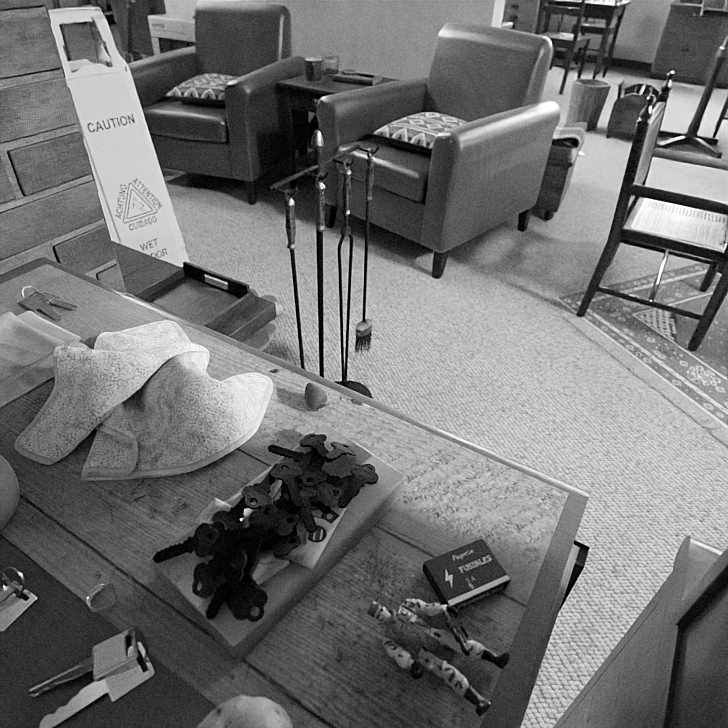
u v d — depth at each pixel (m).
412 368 1.833
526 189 2.467
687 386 1.796
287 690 0.350
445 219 2.111
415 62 2.976
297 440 0.522
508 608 0.398
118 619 0.382
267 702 0.303
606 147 3.874
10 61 0.681
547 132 2.345
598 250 2.575
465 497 0.475
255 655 0.366
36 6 0.685
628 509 1.406
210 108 2.740
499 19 2.742
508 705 0.348
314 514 0.424
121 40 6.136
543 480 0.494
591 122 4.139
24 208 0.761
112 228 1.866
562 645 1.129
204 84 2.742
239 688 0.350
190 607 0.374
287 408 0.556
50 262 0.779
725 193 3.237
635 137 1.688
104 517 0.447
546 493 0.482
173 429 0.500
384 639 0.365
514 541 0.442
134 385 0.522
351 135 2.386
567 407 1.705
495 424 1.636
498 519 0.459
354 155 2.277
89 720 0.333
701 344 1.988
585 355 1.921
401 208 2.255
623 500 1.428
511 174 2.297
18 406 0.546
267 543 0.388
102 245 0.893
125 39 6.093
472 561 0.413
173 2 3.590
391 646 0.361
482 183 2.161
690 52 5.630
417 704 0.346
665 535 1.347
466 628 0.385
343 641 0.376
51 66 0.726
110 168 1.797
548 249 2.565
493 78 2.362
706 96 3.727
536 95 2.322
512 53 2.283
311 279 2.274
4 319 0.630
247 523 0.407
